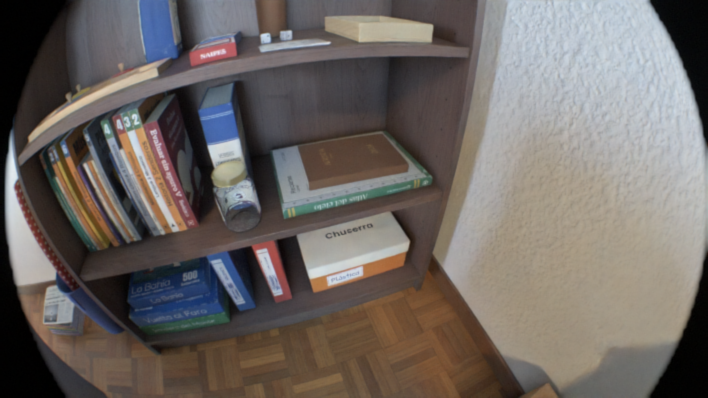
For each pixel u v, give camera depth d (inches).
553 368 16.35
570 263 14.98
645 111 7.97
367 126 30.20
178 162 17.33
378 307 31.22
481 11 13.74
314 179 21.20
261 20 16.84
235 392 22.42
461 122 18.82
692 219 5.43
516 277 20.48
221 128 16.93
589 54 10.31
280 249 33.45
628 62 7.98
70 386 5.78
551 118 14.53
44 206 10.97
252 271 30.71
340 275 28.48
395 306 31.29
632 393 7.38
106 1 11.78
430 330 28.72
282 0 16.32
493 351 23.80
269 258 23.29
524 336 19.93
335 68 24.90
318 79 25.02
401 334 28.48
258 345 26.95
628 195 10.20
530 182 17.57
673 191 6.98
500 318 23.06
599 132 11.39
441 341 27.58
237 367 24.65
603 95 10.41
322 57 13.18
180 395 20.83
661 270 7.86
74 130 12.24
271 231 19.47
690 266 5.25
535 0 12.14
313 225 20.23
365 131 30.52
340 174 21.72
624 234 10.69
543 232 17.13
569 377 14.48
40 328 17.73
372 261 28.73
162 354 24.15
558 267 16.06
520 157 18.00
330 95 26.48
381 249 28.13
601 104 10.73
